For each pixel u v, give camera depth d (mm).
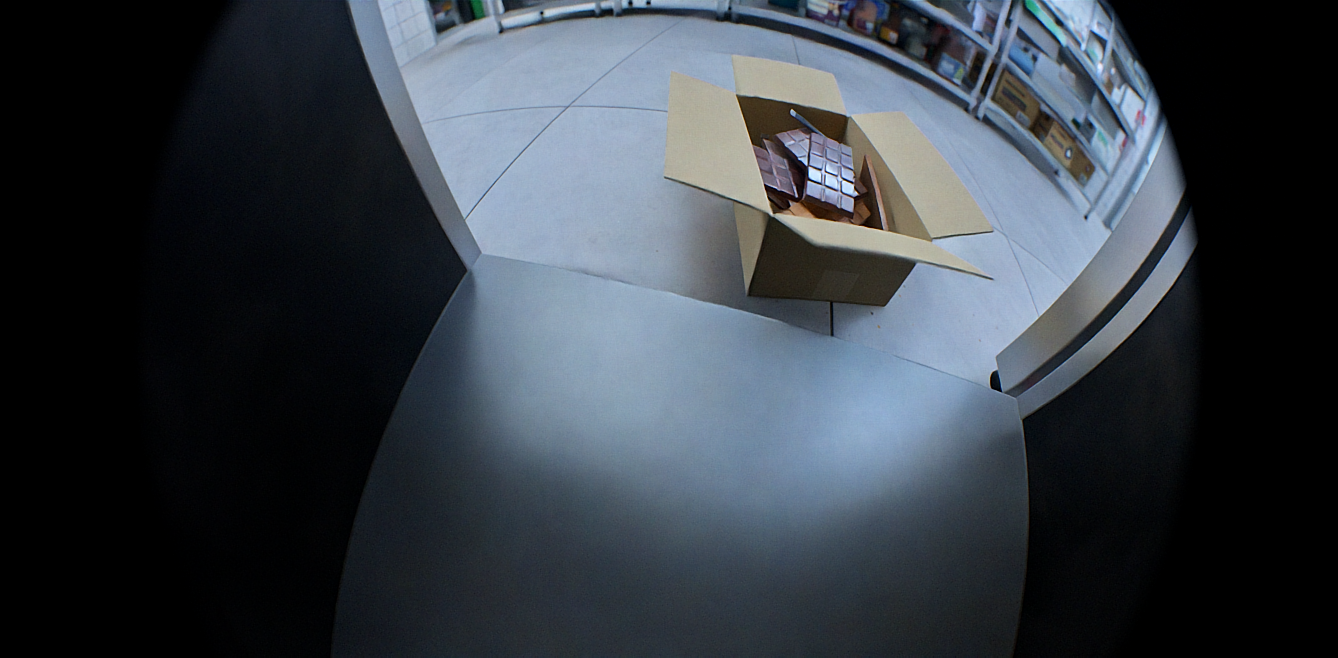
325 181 117
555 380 240
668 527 193
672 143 290
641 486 205
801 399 232
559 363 247
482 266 298
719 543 187
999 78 828
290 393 117
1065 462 130
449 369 243
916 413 223
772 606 166
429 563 170
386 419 215
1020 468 186
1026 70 623
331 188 124
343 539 157
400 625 141
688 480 207
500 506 195
